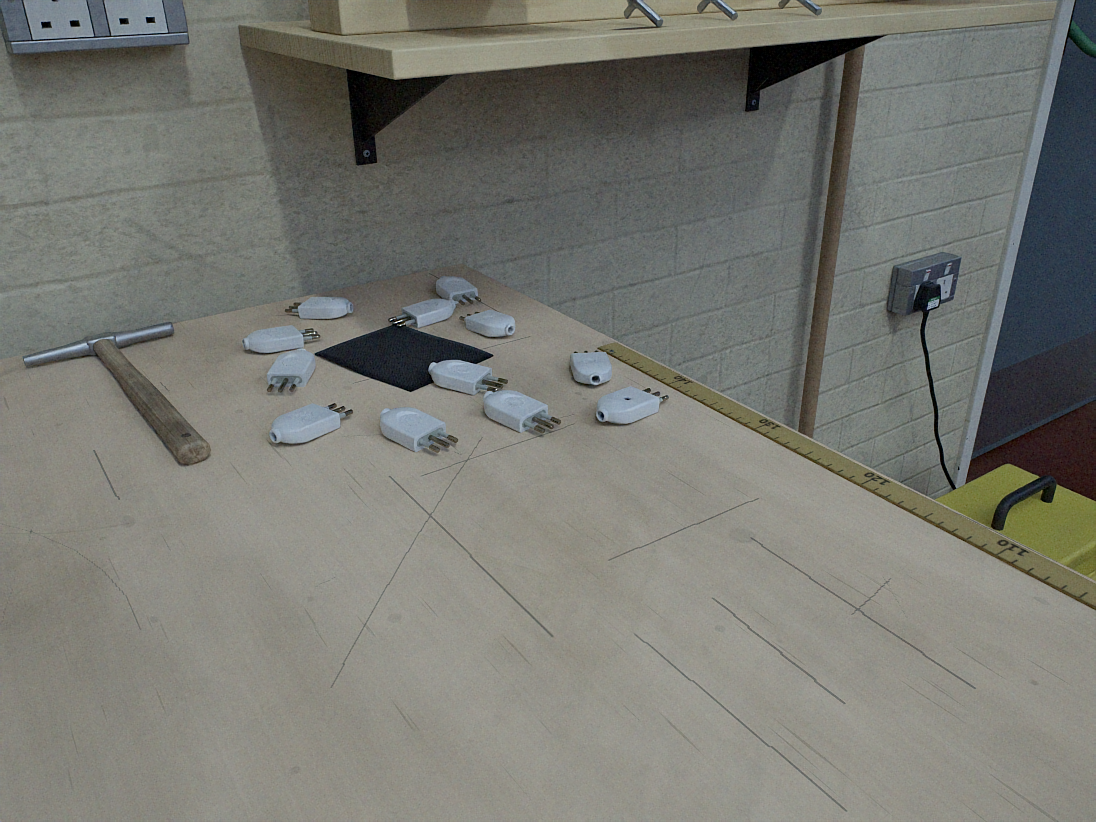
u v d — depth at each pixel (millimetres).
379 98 942
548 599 520
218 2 877
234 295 991
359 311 943
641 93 1197
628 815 390
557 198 1184
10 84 808
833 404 1711
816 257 1524
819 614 506
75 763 419
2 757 423
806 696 450
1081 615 502
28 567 554
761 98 1321
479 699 451
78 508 613
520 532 581
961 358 1914
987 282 1860
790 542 567
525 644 487
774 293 1497
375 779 409
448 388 768
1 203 837
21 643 493
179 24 828
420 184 1067
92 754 424
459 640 490
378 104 948
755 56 1280
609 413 701
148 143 888
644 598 520
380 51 648
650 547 564
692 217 1331
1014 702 445
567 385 776
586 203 1213
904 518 589
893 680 460
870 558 551
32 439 701
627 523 588
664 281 1347
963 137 1632
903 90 1492
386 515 600
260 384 785
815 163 1437
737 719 438
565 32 748
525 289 1209
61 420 729
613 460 661
